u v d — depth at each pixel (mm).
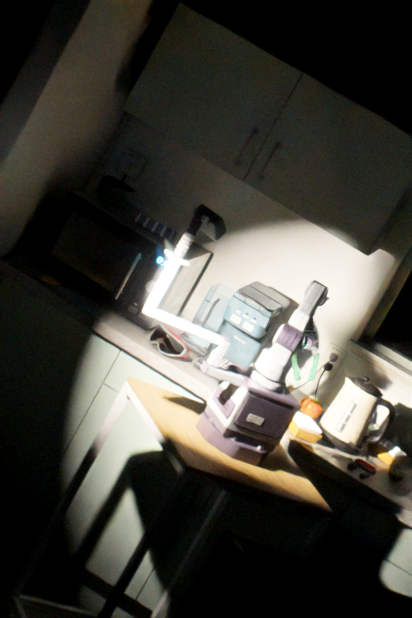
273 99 5129
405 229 5391
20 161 4728
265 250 5471
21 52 2500
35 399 5033
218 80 5157
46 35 2533
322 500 4455
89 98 5034
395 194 5077
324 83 2422
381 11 2409
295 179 5129
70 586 5109
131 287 5084
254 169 5150
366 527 4873
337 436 5030
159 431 4306
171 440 4240
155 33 5336
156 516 4149
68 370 5010
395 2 2405
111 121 5414
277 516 4918
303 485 4490
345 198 5104
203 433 4410
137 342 4939
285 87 5121
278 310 5092
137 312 5085
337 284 5435
